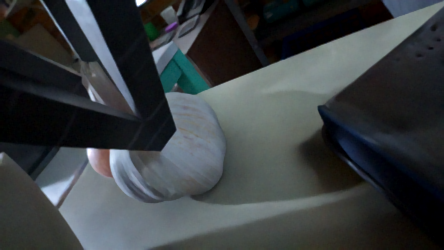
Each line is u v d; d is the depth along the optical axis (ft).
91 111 0.193
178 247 0.338
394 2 1.659
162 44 3.911
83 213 0.551
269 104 0.455
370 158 0.203
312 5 3.729
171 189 0.323
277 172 0.338
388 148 0.172
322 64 0.451
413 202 0.176
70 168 0.859
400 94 0.187
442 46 0.193
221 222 0.330
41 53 5.789
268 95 0.476
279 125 0.401
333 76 0.412
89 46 0.340
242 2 4.679
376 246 0.214
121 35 0.169
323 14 3.386
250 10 4.760
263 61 4.111
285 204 0.298
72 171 0.826
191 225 0.355
